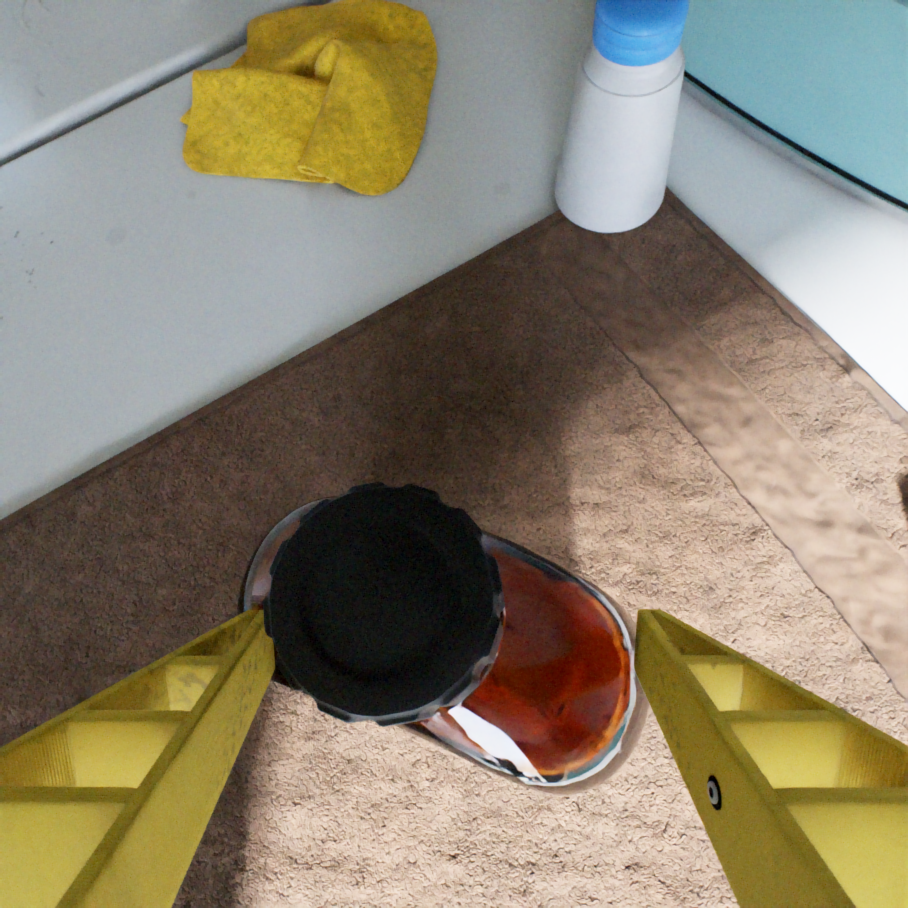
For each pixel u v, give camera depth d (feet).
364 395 1.097
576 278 1.138
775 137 1.194
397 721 0.255
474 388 1.080
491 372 1.088
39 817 0.230
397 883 0.831
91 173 1.374
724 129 1.242
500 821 0.845
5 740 0.949
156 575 1.018
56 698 0.964
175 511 1.055
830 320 1.073
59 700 0.962
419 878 0.831
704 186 1.198
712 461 0.992
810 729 0.274
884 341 1.049
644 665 0.368
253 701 0.349
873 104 1.042
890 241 1.115
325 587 0.272
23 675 0.982
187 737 0.264
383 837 0.852
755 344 1.056
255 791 0.889
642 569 0.944
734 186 1.191
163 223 1.302
